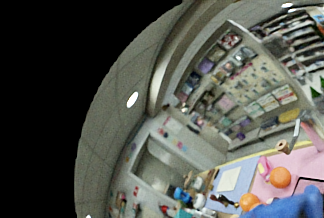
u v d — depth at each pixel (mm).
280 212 56
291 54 2503
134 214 1186
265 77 1424
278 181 366
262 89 1632
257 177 509
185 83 1325
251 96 1776
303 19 1153
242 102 1788
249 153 2513
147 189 1512
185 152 2221
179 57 599
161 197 1772
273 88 1595
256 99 1827
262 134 2208
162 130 1696
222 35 628
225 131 2691
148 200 1519
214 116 2269
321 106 1716
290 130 2113
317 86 2401
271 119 2050
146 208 1457
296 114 1749
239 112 2208
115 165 741
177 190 689
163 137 1747
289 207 55
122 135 678
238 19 683
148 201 1517
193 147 2377
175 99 2753
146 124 1318
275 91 1572
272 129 2100
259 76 1413
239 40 775
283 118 1885
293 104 1815
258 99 1746
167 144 1848
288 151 275
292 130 2084
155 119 1488
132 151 1134
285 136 2111
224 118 2130
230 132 2575
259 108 1911
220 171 732
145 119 1259
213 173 792
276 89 1561
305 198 69
